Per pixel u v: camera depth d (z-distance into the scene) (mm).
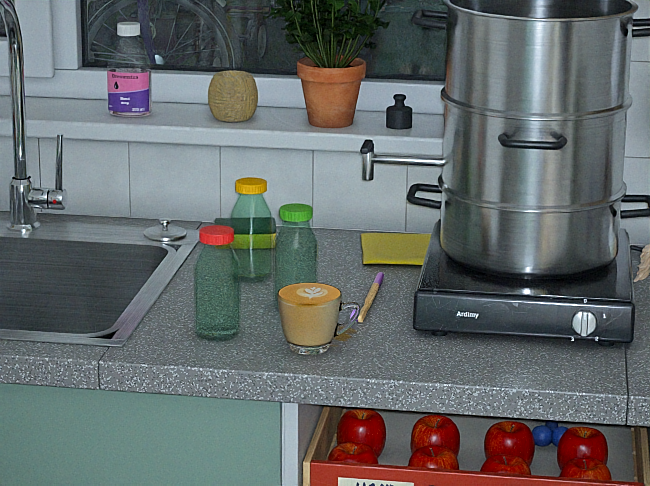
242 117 2690
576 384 2077
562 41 2152
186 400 2177
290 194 2685
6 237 2621
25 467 2241
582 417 2061
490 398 2071
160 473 2214
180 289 2401
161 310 2316
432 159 2344
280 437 2176
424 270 2290
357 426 2360
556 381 2086
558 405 2061
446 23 2246
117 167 2714
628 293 2207
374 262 2503
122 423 2200
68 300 2633
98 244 2601
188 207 2717
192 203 2713
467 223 2271
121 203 2731
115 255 2602
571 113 2183
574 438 2316
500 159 2213
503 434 2328
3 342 2193
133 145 2699
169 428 2192
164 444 2200
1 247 2626
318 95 2642
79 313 2636
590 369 2125
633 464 2374
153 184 2713
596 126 2206
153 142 2680
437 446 2283
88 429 2210
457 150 2263
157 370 2126
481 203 2238
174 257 2530
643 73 2545
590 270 2272
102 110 2767
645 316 2313
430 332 2246
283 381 2105
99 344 2184
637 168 2590
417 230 2672
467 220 2270
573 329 2188
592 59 2172
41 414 2213
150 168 2706
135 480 2222
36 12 2786
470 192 2255
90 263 2612
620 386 2072
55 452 2227
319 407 2385
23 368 2152
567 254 2244
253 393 2116
